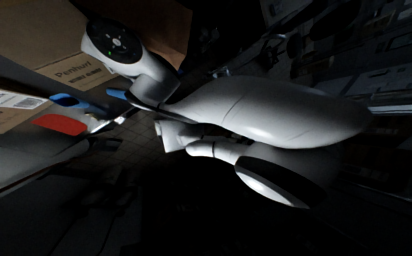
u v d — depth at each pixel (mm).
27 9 197
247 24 1020
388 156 525
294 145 92
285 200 100
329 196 1459
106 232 741
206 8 1006
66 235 626
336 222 1264
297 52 1775
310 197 90
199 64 610
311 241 1074
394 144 624
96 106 440
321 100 73
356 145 627
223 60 1524
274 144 108
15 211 610
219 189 2113
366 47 2513
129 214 956
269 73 2315
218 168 2461
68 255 561
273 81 92
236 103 99
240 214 1655
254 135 111
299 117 76
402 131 579
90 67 313
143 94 216
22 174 486
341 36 1904
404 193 1177
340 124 68
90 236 678
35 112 356
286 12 1012
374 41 2383
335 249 1135
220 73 1457
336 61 2989
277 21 1008
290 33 2250
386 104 3021
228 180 2174
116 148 1185
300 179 95
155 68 183
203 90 125
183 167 1886
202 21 1143
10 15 191
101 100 442
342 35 2035
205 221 1167
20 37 204
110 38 130
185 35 397
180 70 566
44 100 338
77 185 956
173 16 364
